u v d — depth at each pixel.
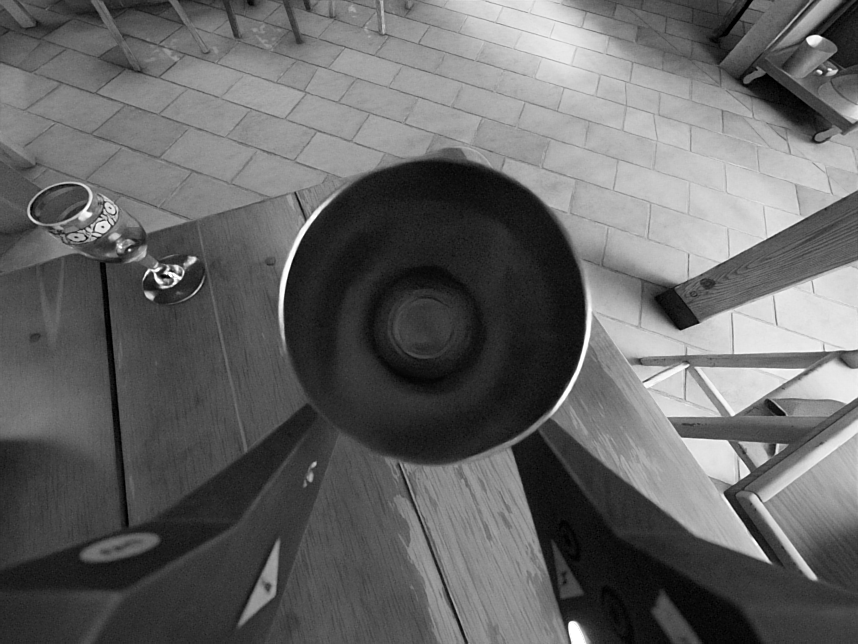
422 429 0.091
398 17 1.903
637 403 0.291
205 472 0.247
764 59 1.726
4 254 1.130
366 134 1.490
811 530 0.279
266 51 1.688
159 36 1.677
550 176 1.463
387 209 0.098
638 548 0.053
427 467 0.258
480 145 1.513
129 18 1.721
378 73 1.678
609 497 0.066
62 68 1.529
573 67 1.826
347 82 1.631
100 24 1.683
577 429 0.278
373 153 1.445
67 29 1.649
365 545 0.235
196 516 0.057
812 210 1.490
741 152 1.622
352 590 0.224
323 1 1.918
